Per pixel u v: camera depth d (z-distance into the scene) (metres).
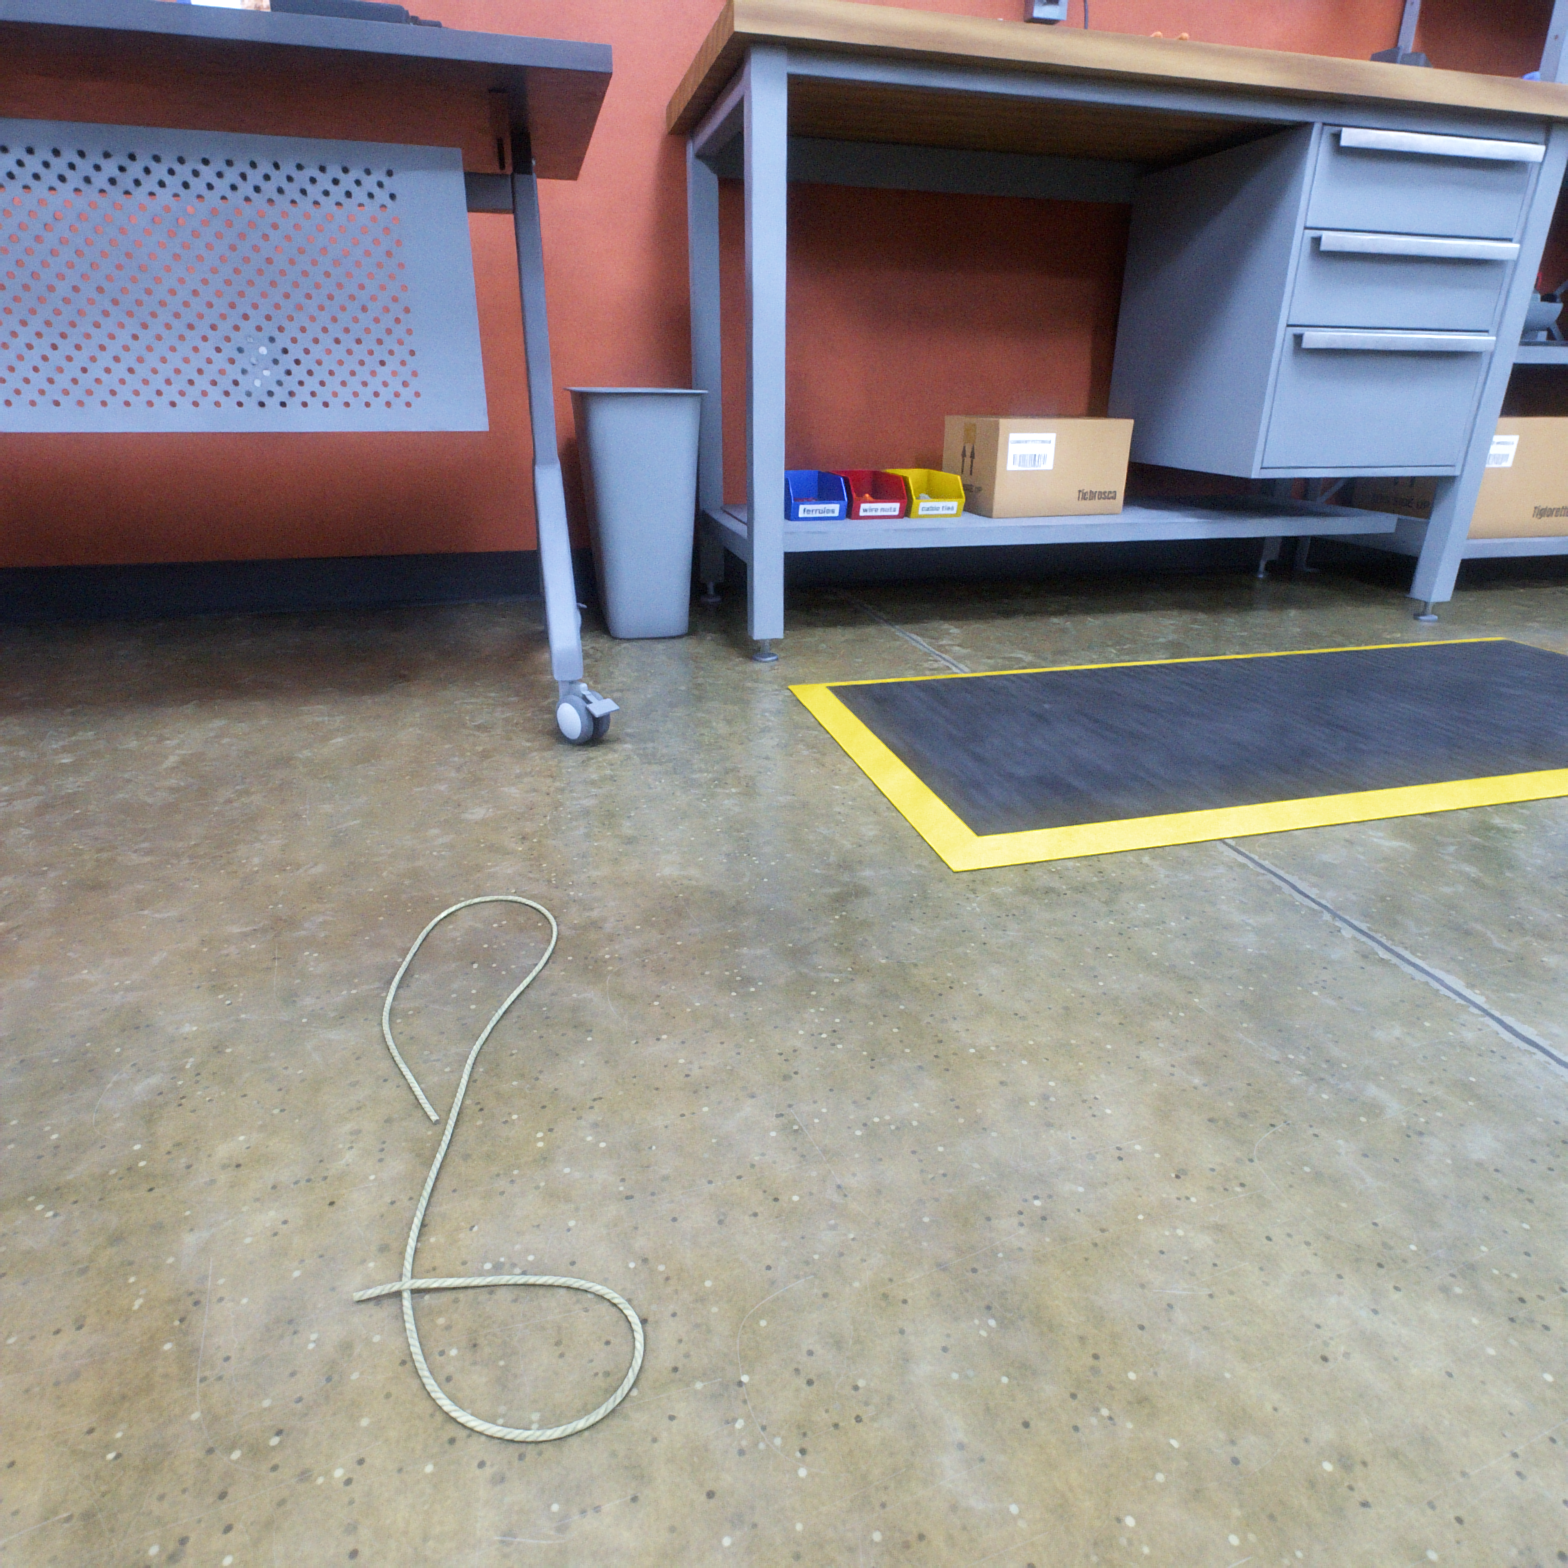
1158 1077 0.656
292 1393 0.445
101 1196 0.551
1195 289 1.820
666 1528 0.394
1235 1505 0.405
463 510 1.957
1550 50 1.788
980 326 2.092
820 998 0.738
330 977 0.755
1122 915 0.857
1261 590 2.229
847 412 2.086
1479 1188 0.567
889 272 2.004
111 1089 0.634
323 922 0.831
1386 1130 0.610
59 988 0.737
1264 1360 0.465
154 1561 0.382
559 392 1.924
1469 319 1.722
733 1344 0.471
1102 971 0.774
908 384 2.098
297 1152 0.584
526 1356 0.464
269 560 1.895
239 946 0.795
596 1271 0.509
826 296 1.989
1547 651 1.688
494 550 2.000
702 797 1.090
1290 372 1.668
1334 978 0.767
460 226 1.110
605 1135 0.601
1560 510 2.219
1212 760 1.180
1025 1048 0.684
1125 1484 0.412
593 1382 0.452
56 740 1.236
